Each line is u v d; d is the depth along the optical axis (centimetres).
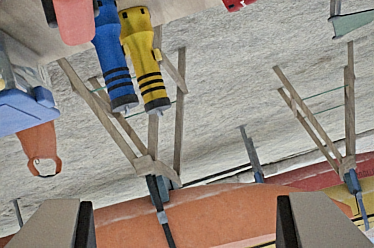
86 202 15.1
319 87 658.4
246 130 749.0
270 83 591.1
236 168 788.3
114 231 369.3
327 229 14.0
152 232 369.0
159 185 375.8
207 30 426.4
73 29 64.6
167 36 416.2
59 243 13.8
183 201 375.5
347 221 14.2
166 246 367.9
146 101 123.2
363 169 720.3
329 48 542.5
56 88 445.4
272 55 515.8
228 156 868.6
